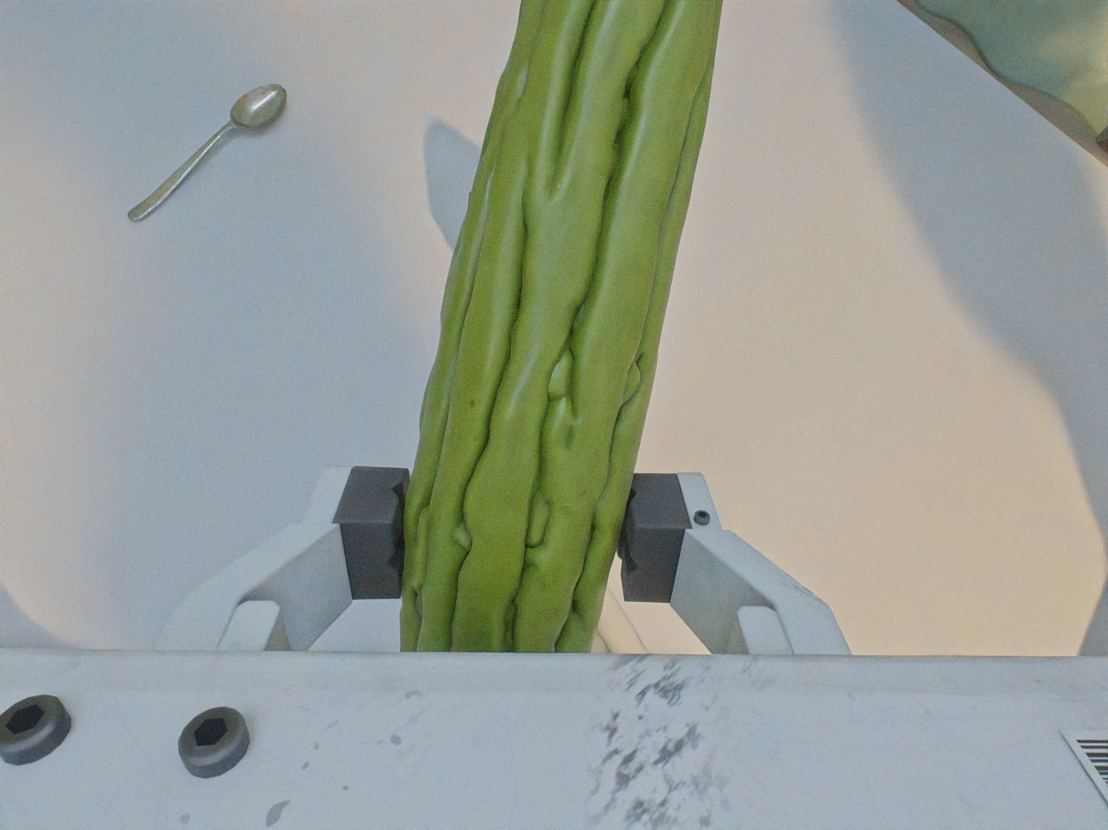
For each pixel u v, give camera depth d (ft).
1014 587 1.680
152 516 1.324
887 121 1.987
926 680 0.252
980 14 2.085
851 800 0.213
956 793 0.216
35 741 0.208
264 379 1.434
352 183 1.588
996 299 1.901
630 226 0.314
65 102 1.496
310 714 0.229
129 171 1.487
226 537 1.342
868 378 1.747
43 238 1.414
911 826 0.207
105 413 1.353
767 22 1.988
